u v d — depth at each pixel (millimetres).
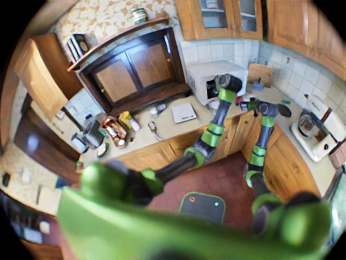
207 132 463
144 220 89
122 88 974
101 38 471
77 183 1693
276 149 645
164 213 130
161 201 1257
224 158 1444
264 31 535
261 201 209
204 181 1315
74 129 1609
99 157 747
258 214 171
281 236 59
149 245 66
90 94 806
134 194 228
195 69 777
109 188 157
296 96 602
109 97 990
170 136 731
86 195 127
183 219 111
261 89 840
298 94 567
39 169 1049
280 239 56
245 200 1006
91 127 777
